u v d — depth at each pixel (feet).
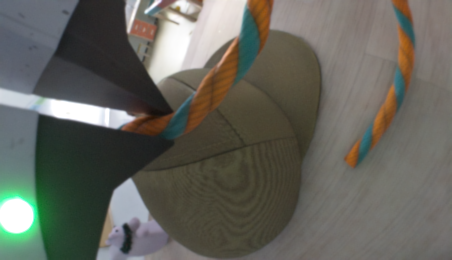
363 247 0.267
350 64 0.336
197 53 0.873
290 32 0.464
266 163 0.305
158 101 0.209
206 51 0.808
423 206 0.188
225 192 0.261
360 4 0.296
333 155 0.364
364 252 0.261
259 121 0.340
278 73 0.482
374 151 0.290
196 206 0.262
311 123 0.401
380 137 0.266
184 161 0.268
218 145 0.274
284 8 0.478
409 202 0.213
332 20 0.361
